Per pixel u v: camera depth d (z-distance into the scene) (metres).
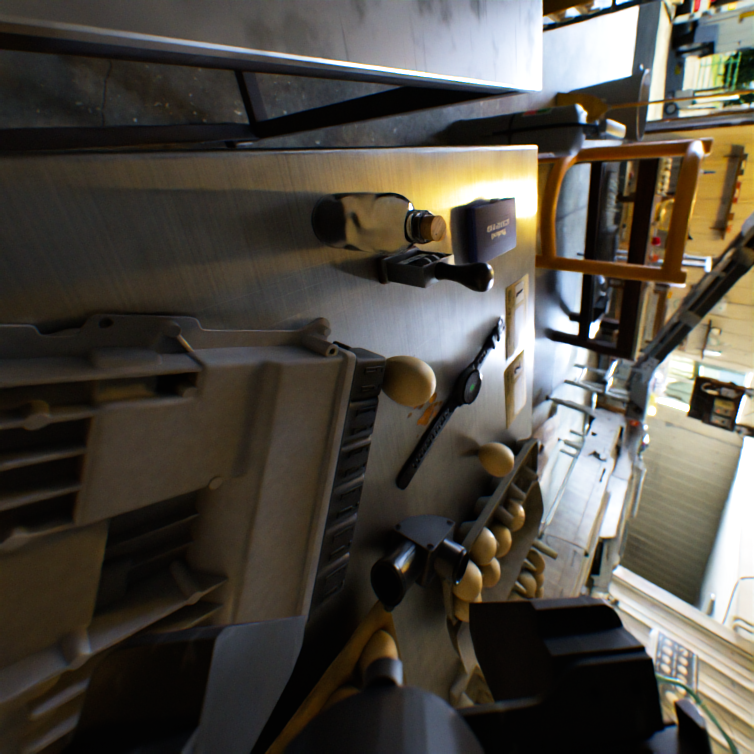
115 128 0.601
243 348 0.204
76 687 0.147
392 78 0.275
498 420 0.568
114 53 0.155
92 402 0.142
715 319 4.902
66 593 0.148
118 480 0.146
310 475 0.222
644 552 6.977
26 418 0.123
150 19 0.138
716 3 8.464
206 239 0.188
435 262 0.280
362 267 0.281
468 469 0.505
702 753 0.086
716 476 5.627
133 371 0.146
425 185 0.328
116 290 0.162
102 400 0.143
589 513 2.490
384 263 0.290
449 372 0.418
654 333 5.043
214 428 0.175
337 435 0.232
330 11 0.197
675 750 0.089
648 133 4.771
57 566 0.145
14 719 0.137
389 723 0.069
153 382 0.158
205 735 0.091
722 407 3.392
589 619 0.108
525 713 0.088
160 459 0.158
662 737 0.093
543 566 0.759
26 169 0.135
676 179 4.628
